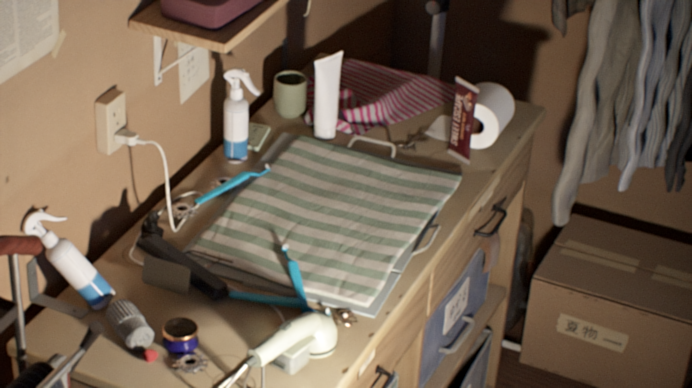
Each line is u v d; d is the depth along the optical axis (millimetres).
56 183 2306
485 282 3042
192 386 2162
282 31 2948
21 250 1985
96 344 2243
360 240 2475
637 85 2751
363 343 2254
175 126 2631
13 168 2180
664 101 2931
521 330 3585
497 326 3201
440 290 2601
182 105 2632
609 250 3283
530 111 2876
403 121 2838
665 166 2895
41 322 2288
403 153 2736
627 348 3177
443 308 2800
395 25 3549
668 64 2882
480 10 3418
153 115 2541
